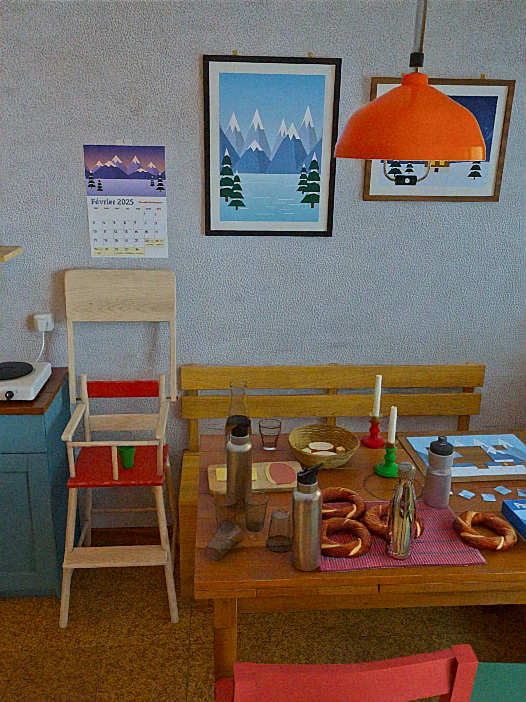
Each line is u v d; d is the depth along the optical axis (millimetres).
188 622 2426
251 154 2397
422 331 2686
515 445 2220
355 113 1568
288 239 2520
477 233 2567
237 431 1724
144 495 2844
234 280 2558
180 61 2288
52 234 2450
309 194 2459
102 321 2483
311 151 2409
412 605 1664
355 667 1031
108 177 2395
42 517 2382
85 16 2222
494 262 2611
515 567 1594
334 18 2279
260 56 2285
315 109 2362
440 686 1071
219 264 2533
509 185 2514
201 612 2477
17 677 2173
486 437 2276
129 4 2220
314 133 2389
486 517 1752
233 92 2323
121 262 2503
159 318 2496
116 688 2135
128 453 2378
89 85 2292
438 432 2322
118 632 2372
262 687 1026
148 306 2486
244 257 2531
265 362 2681
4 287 2503
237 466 1745
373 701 1047
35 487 2340
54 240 2458
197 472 2591
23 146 2342
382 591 1564
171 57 2282
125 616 2451
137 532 2895
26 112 2307
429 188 2485
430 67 2354
